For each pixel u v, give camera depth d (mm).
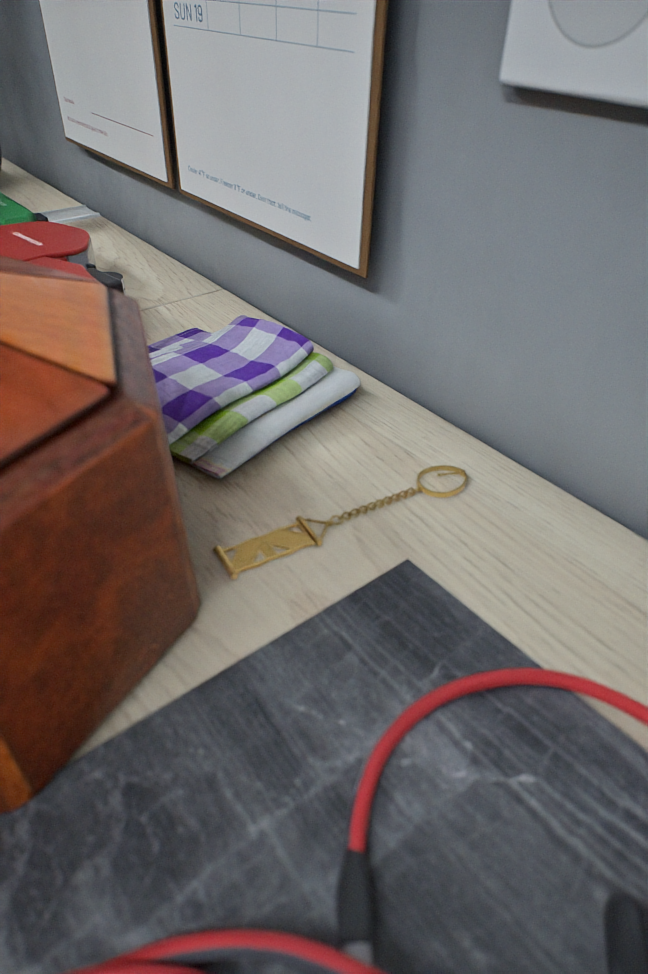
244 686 246
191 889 192
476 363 370
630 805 215
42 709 202
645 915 181
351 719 237
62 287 255
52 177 792
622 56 244
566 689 249
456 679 245
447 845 203
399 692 246
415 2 314
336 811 211
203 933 177
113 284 454
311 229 413
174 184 537
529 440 361
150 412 213
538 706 243
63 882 193
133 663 239
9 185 791
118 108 556
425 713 235
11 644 184
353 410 408
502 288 337
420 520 328
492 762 225
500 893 193
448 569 301
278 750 227
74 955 179
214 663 258
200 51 435
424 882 195
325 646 262
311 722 235
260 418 377
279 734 231
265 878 195
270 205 438
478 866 199
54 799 212
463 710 241
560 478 354
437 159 338
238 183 458
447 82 317
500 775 221
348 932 176
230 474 353
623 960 171
